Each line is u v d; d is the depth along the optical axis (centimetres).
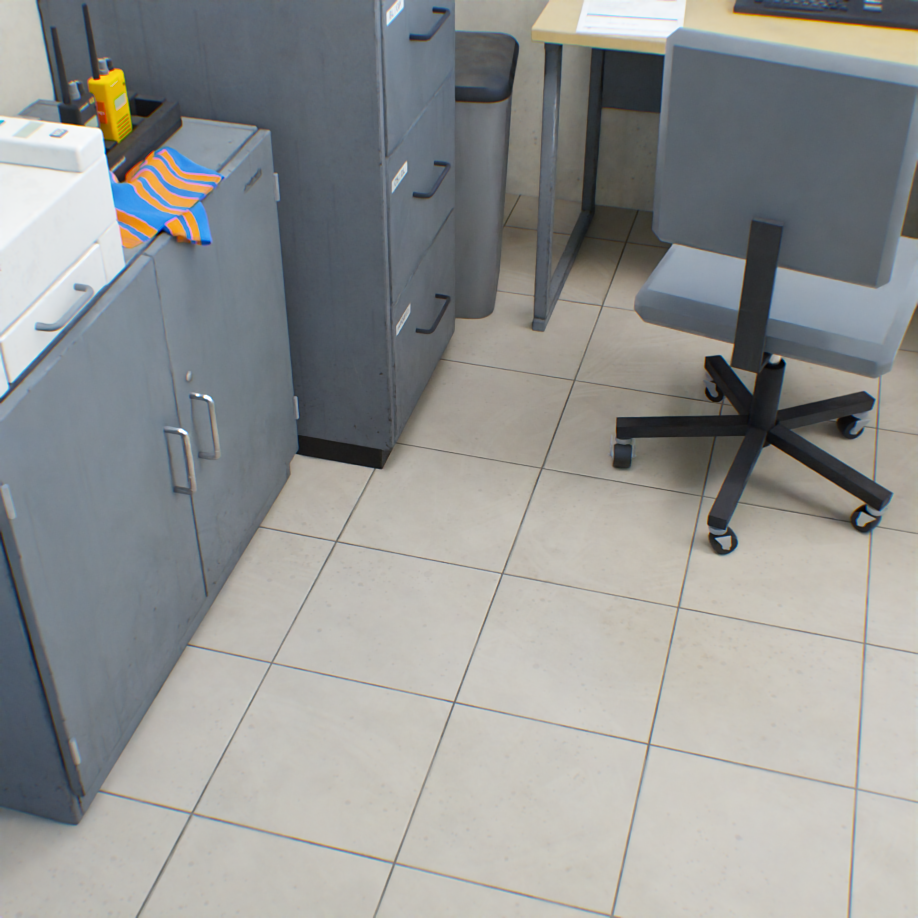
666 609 243.2
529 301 327.4
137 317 191.2
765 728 221.2
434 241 273.2
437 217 272.3
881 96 193.7
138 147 213.1
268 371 245.0
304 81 226.1
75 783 199.3
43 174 173.7
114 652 202.5
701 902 195.4
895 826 205.9
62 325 169.0
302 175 237.2
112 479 192.2
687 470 275.2
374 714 223.5
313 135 231.8
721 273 243.7
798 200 210.2
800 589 247.4
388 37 222.2
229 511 238.1
